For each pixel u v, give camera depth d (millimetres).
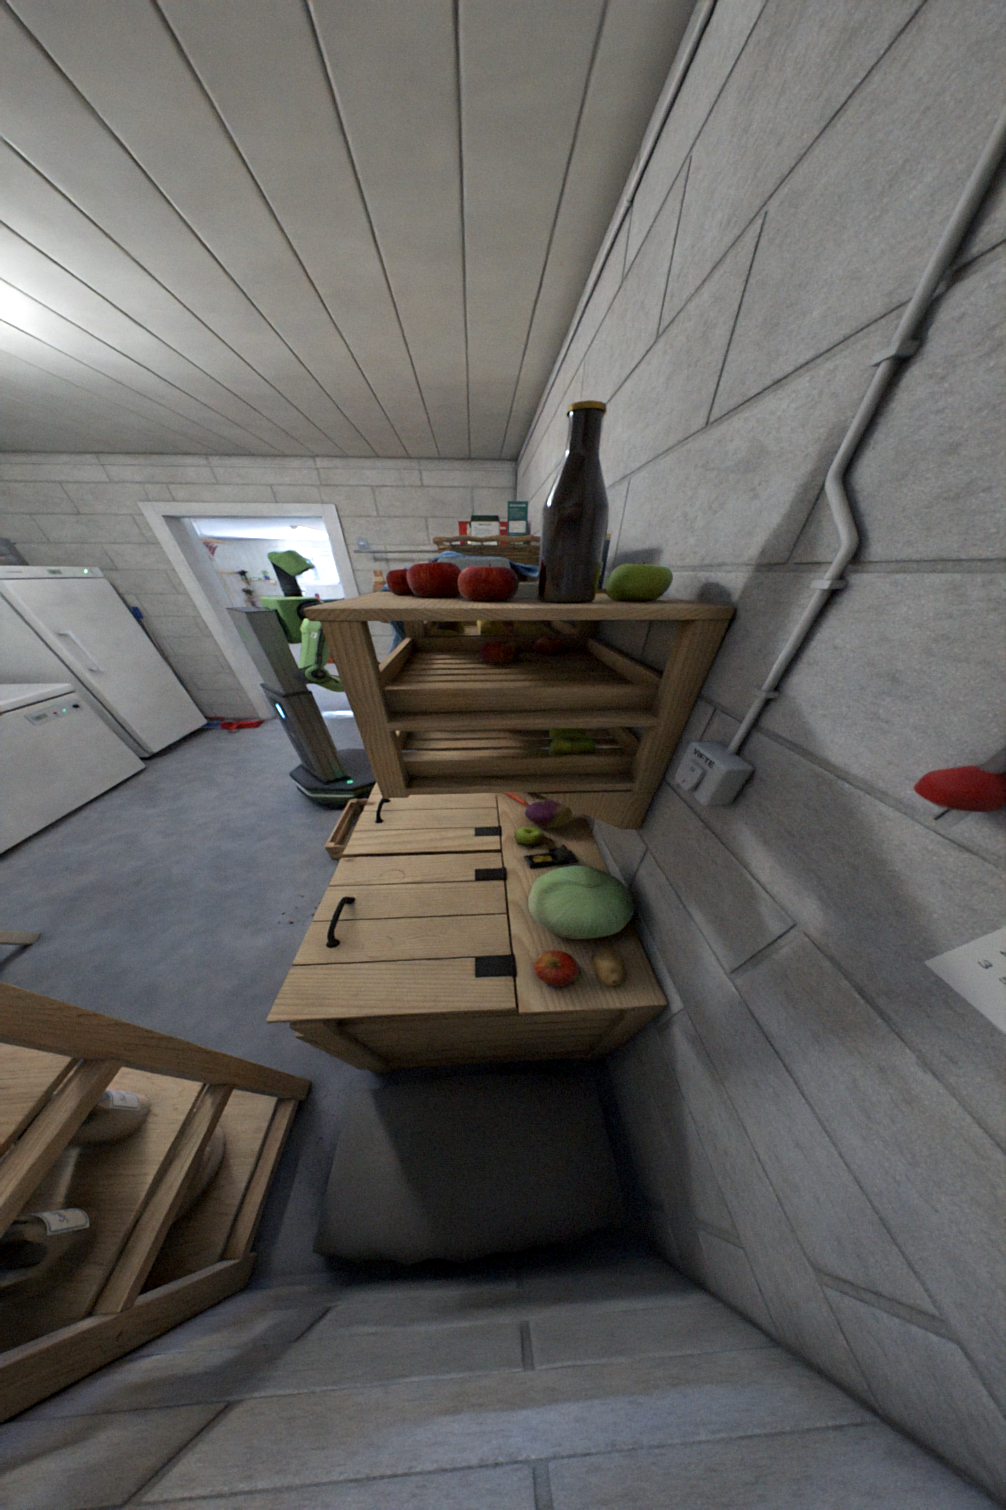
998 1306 217
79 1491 274
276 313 925
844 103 268
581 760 593
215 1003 1133
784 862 356
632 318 611
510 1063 996
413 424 1624
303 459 2090
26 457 2027
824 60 278
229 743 2837
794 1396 319
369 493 2212
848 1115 304
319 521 4829
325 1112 905
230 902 1478
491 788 583
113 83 489
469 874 867
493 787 582
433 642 858
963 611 216
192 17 430
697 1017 526
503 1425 309
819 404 297
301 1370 410
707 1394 329
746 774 390
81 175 603
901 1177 266
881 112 243
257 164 586
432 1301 569
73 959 1260
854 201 263
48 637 1946
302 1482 270
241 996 1152
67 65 471
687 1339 417
